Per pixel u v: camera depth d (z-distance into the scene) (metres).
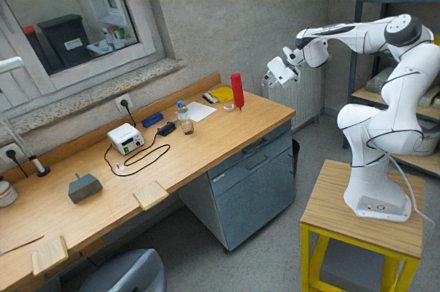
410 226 0.949
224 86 1.792
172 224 1.993
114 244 1.875
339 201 1.089
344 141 2.252
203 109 1.590
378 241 0.928
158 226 2.003
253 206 1.571
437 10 1.657
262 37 1.929
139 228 1.949
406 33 0.857
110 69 1.550
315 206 1.092
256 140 1.362
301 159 2.285
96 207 1.099
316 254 1.451
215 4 1.625
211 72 1.796
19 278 0.896
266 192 1.593
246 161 1.380
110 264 1.158
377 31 1.004
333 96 2.573
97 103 1.455
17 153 1.315
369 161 0.916
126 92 1.522
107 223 1.018
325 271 1.273
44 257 0.923
